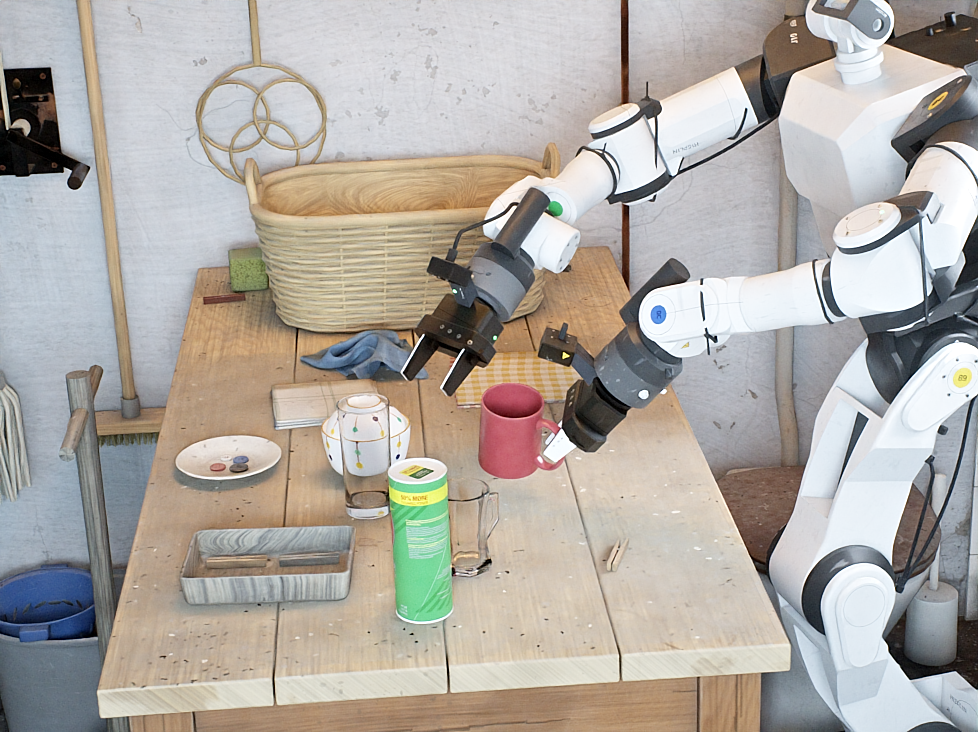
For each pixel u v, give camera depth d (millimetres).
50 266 3367
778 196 3422
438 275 2363
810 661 2786
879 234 2025
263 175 3167
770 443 3605
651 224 3424
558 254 2444
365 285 2979
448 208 3257
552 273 3282
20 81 3236
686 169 2698
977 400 3606
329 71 3276
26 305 3390
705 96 2629
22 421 3473
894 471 2589
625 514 2353
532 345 2953
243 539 2262
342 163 3226
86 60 3180
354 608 2143
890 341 2549
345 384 2774
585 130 3350
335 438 2442
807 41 2591
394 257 2954
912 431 2544
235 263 3218
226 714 2070
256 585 2146
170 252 3374
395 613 2129
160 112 3280
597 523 2331
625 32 3261
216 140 3305
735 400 3566
